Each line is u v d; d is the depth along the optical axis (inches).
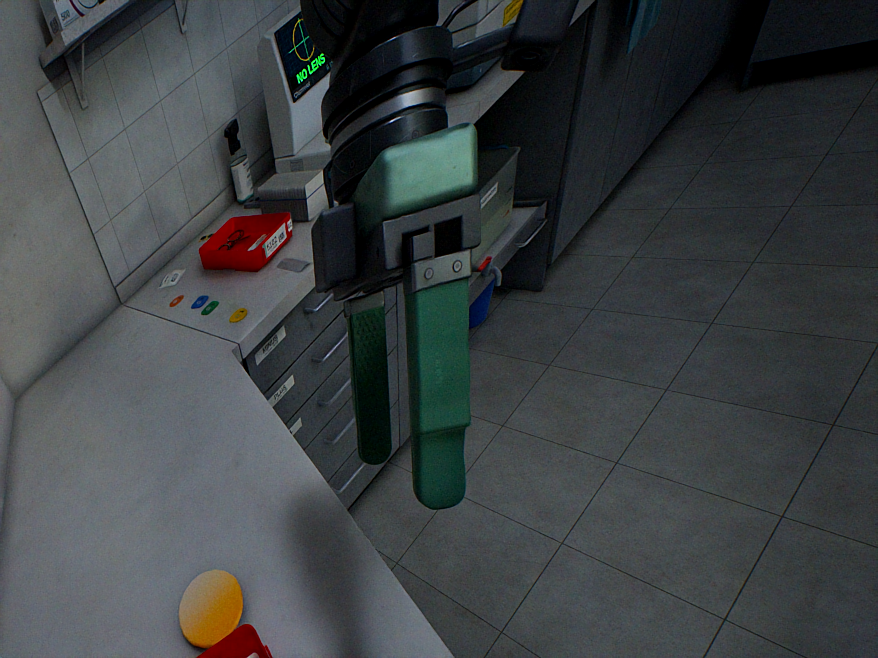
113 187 52.07
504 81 47.32
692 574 43.77
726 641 39.89
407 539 59.12
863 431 44.50
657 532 47.14
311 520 23.96
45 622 28.40
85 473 36.90
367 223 9.11
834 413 46.47
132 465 34.56
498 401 65.67
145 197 54.65
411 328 8.53
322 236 9.96
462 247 8.22
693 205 71.41
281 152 53.88
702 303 60.54
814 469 44.43
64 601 28.78
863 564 38.96
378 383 12.67
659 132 79.35
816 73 76.55
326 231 9.90
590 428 57.08
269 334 41.24
